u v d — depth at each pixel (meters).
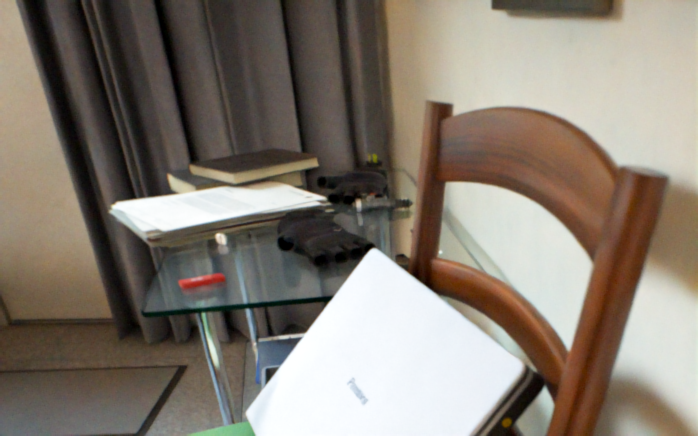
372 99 1.856
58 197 2.135
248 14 1.772
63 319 2.373
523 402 0.573
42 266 2.258
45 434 1.757
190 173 1.355
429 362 0.643
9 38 1.887
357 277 0.810
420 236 0.765
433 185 0.739
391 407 0.653
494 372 0.576
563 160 0.535
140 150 1.900
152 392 1.943
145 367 2.082
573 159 0.519
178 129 1.834
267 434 0.792
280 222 1.086
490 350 0.592
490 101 0.980
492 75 0.953
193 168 1.345
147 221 1.098
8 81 1.947
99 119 1.817
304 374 0.794
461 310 1.381
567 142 0.527
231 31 1.806
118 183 1.918
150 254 2.124
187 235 1.092
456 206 1.289
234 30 1.813
